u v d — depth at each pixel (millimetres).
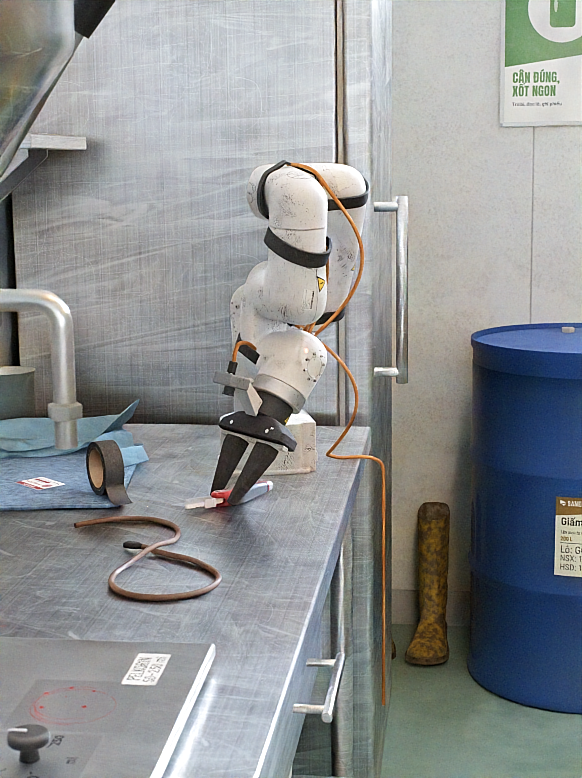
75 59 2291
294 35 2235
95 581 1445
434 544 3480
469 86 3429
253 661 1207
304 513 1714
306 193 1712
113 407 2391
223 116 2274
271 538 1602
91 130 2308
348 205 1829
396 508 3650
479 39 3406
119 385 2382
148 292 2345
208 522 1677
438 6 3405
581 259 3468
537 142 3431
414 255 3523
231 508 1744
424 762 2842
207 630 1289
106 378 2383
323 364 1795
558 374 2957
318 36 2230
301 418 1966
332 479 1896
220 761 1005
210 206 2304
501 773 2785
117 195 2322
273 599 1378
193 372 2360
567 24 3365
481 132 3445
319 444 2132
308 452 1943
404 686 3258
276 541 1589
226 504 1746
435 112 3452
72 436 1016
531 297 3502
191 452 2086
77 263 2353
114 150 2309
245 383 1733
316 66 2239
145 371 2371
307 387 1781
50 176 2332
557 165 3435
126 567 1483
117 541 1598
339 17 2232
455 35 3412
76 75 2295
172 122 2288
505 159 3449
